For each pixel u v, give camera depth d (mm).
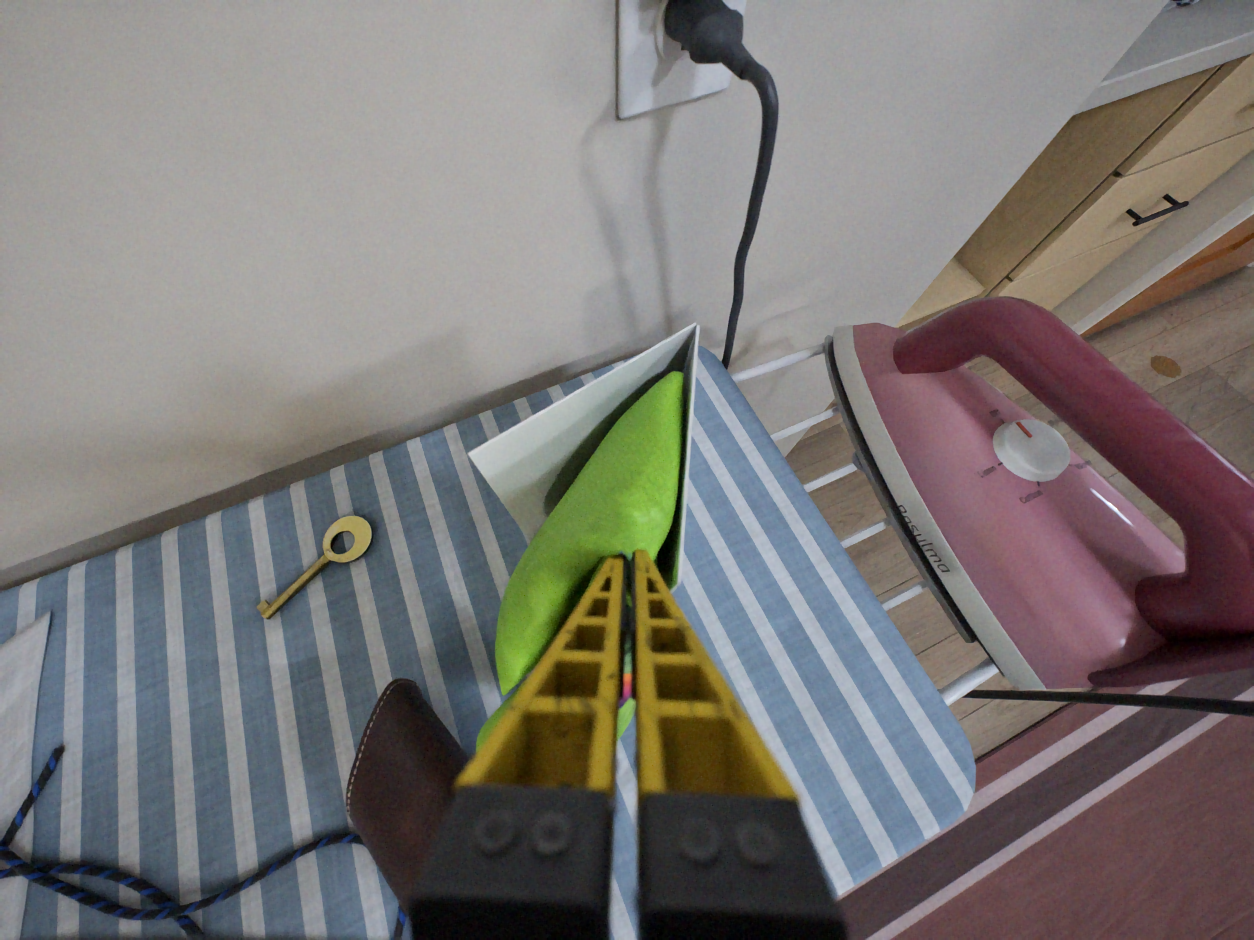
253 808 268
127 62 166
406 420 403
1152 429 220
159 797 270
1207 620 222
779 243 410
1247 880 934
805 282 485
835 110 313
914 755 277
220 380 292
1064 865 942
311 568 315
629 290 380
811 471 1297
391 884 216
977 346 273
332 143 211
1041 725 1041
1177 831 965
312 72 188
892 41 287
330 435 379
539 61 217
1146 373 1426
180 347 263
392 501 342
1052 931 902
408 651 301
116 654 301
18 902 251
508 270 312
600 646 98
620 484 171
